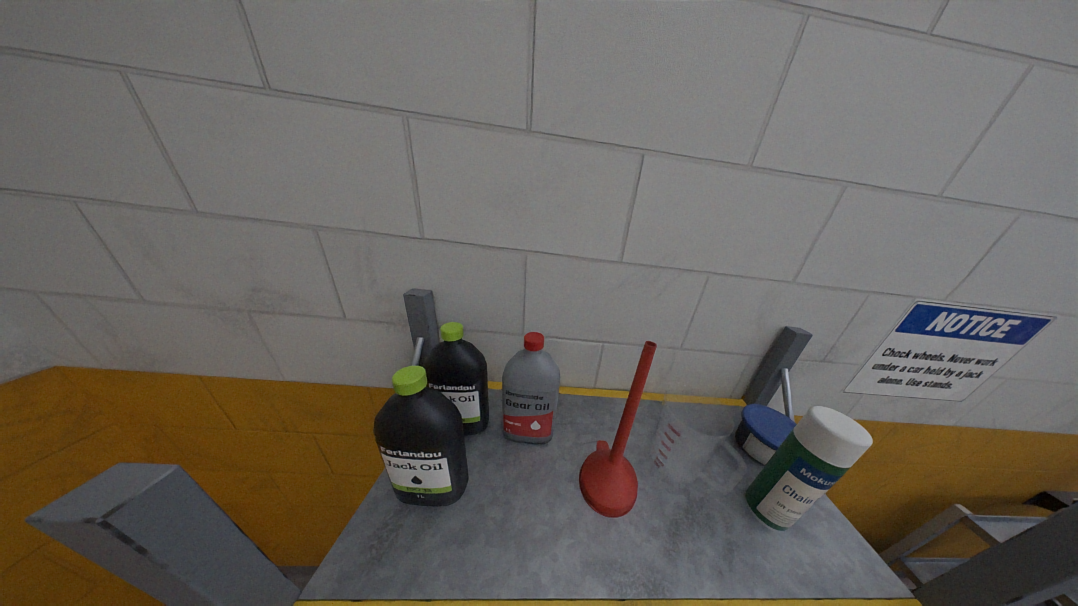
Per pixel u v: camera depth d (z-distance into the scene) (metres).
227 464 0.740
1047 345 0.637
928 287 0.550
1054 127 0.420
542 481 0.415
